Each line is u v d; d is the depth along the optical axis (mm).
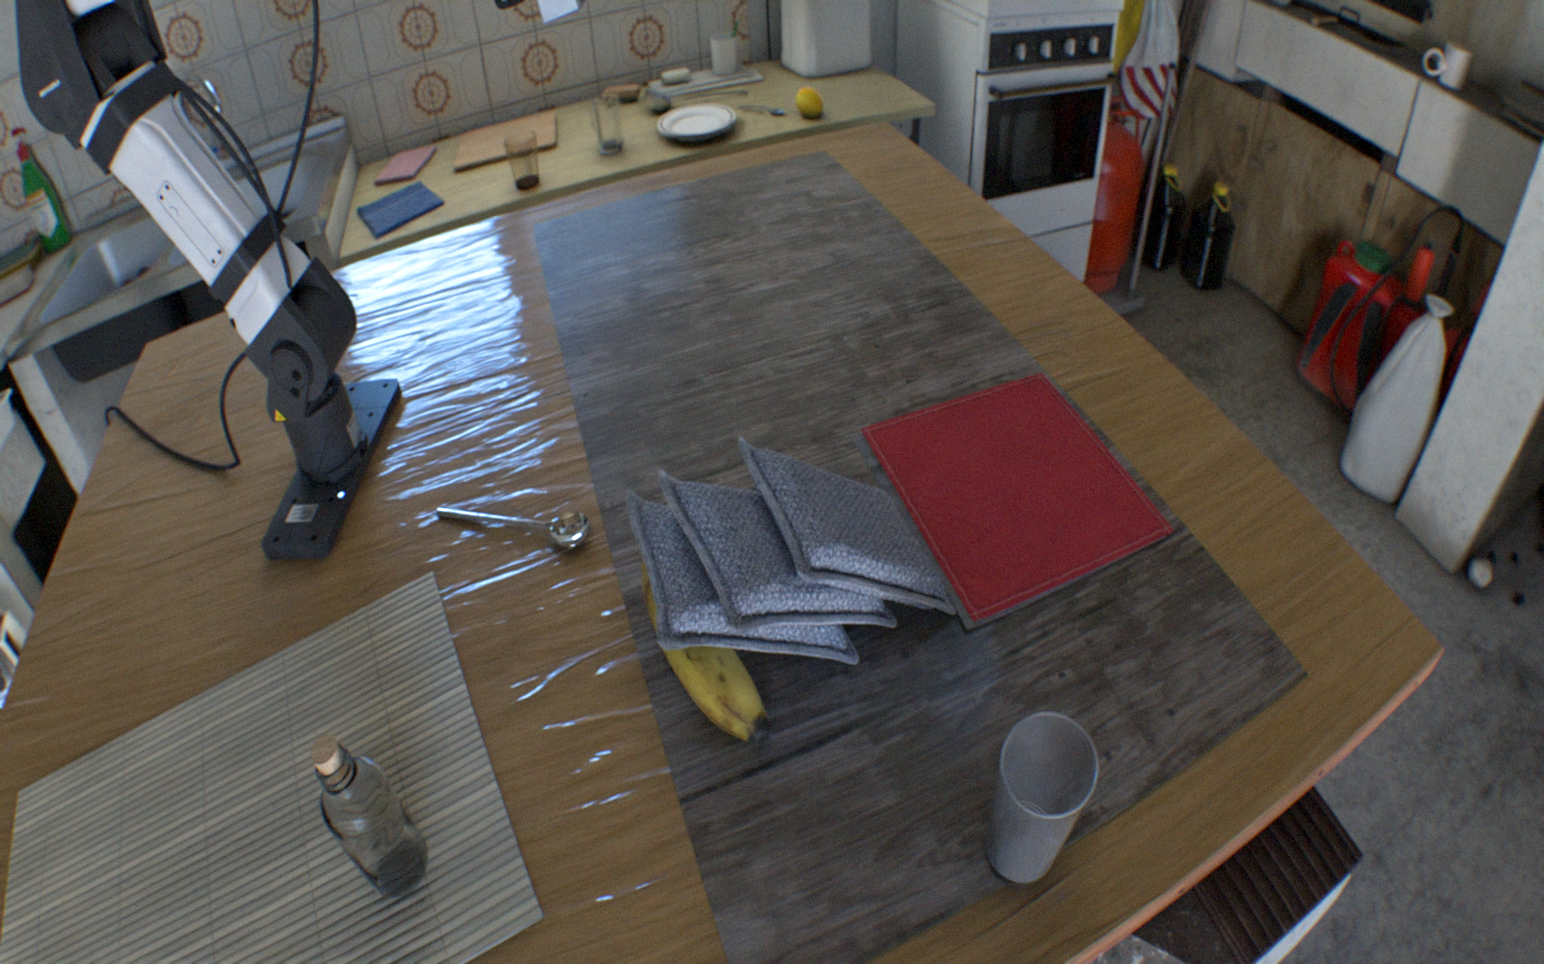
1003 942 362
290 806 425
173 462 677
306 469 616
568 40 1933
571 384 708
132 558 585
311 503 605
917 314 752
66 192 1554
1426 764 1334
